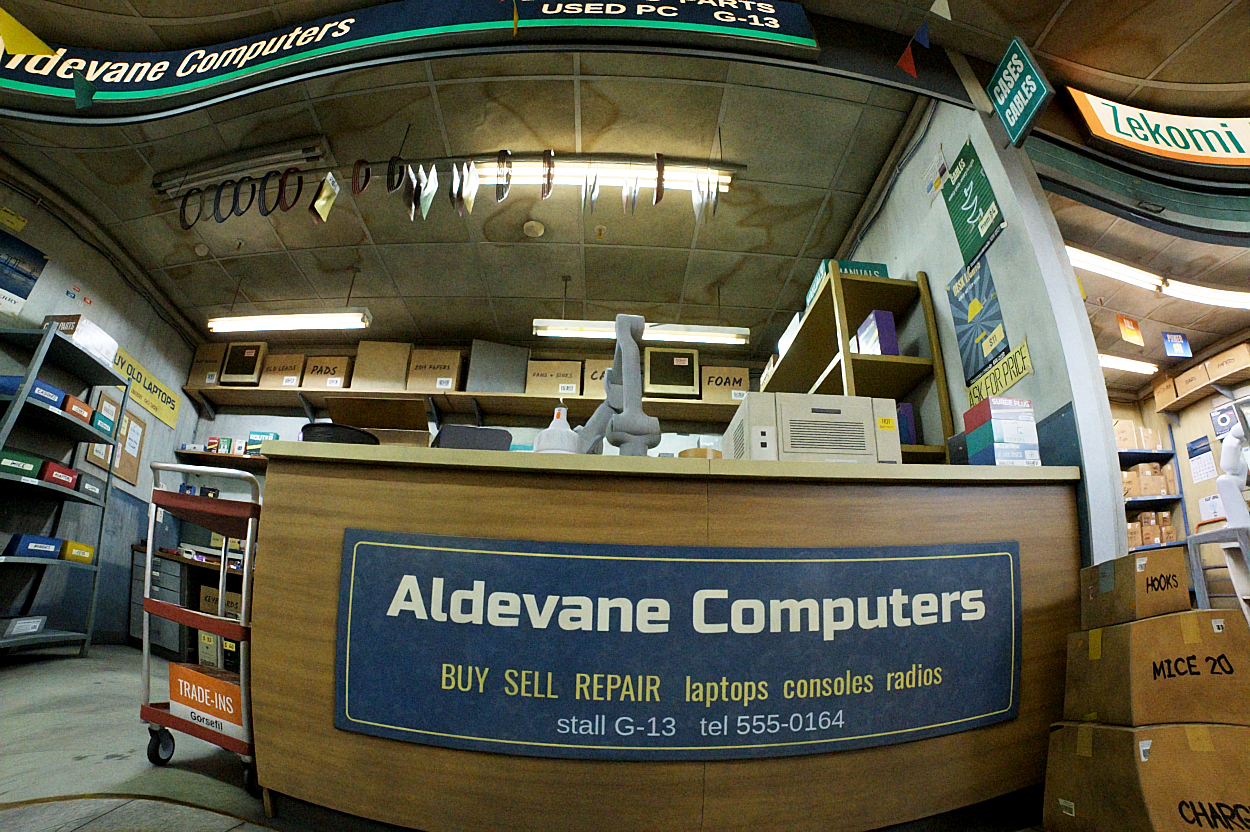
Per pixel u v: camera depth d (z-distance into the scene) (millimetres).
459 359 4218
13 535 2032
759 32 1698
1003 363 1760
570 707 1161
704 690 1183
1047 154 1765
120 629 2980
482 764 1118
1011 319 1708
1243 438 2280
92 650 2511
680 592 1246
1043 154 1759
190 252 3197
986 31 1740
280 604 1196
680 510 1311
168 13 1621
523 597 1229
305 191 2840
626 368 1603
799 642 1220
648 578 1253
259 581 1209
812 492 1335
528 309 4085
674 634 1218
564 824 1083
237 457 3964
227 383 4079
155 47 1734
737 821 1097
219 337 4365
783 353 2960
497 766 1119
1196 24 1598
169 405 3838
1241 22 1608
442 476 1311
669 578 1255
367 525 1268
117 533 3084
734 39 1691
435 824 1062
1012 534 1318
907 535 1310
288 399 4212
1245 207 1807
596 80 2287
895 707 1175
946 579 1271
